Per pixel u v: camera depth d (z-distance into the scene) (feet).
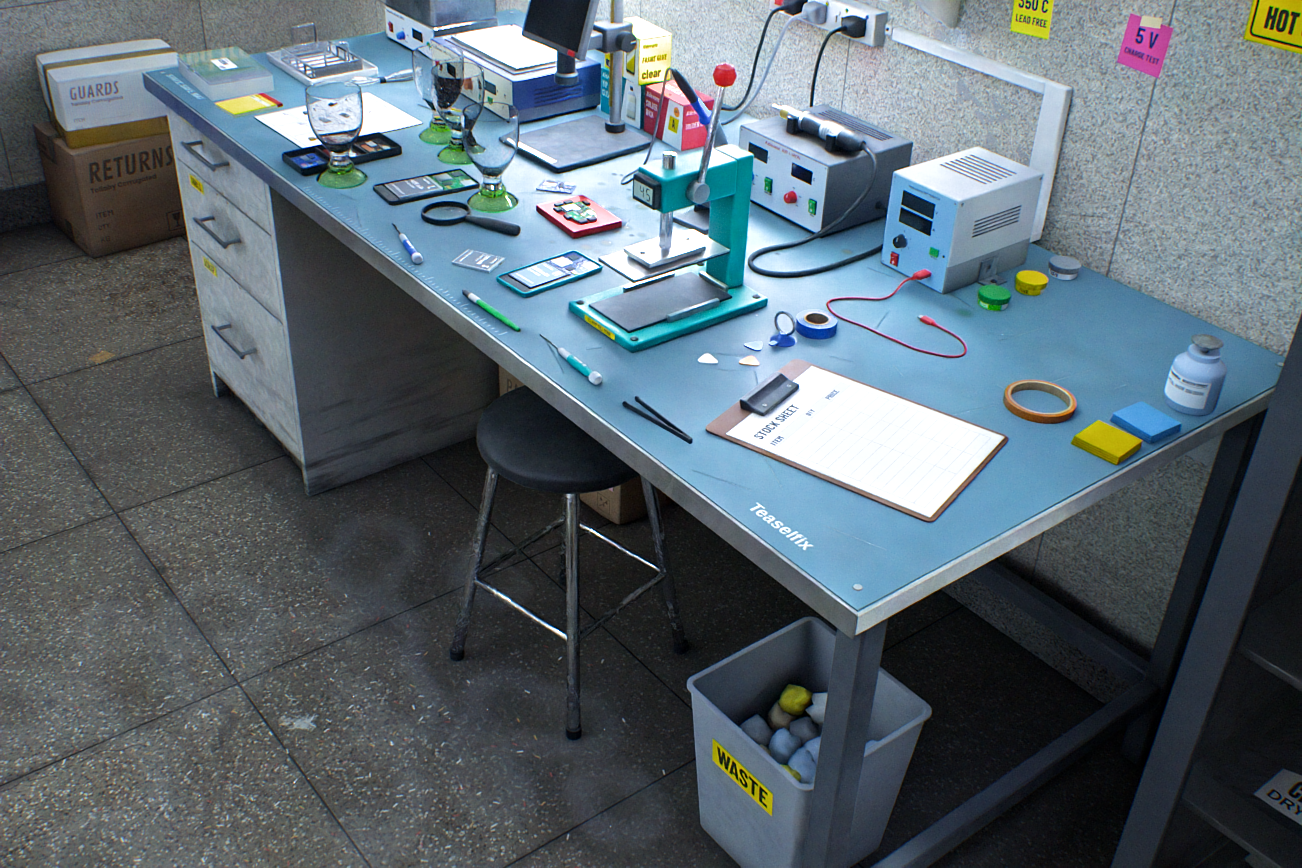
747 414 5.493
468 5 8.999
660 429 5.394
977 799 6.315
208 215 8.898
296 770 7.076
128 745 7.178
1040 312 6.368
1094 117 6.577
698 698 6.261
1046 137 6.772
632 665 7.839
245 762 7.109
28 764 7.042
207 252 9.166
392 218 6.980
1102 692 7.695
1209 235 6.285
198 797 6.901
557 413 7.049
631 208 7.201
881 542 4.825
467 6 8.998
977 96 7.105
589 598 8.326
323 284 8.393
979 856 6.772
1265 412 6.089
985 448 5.341
